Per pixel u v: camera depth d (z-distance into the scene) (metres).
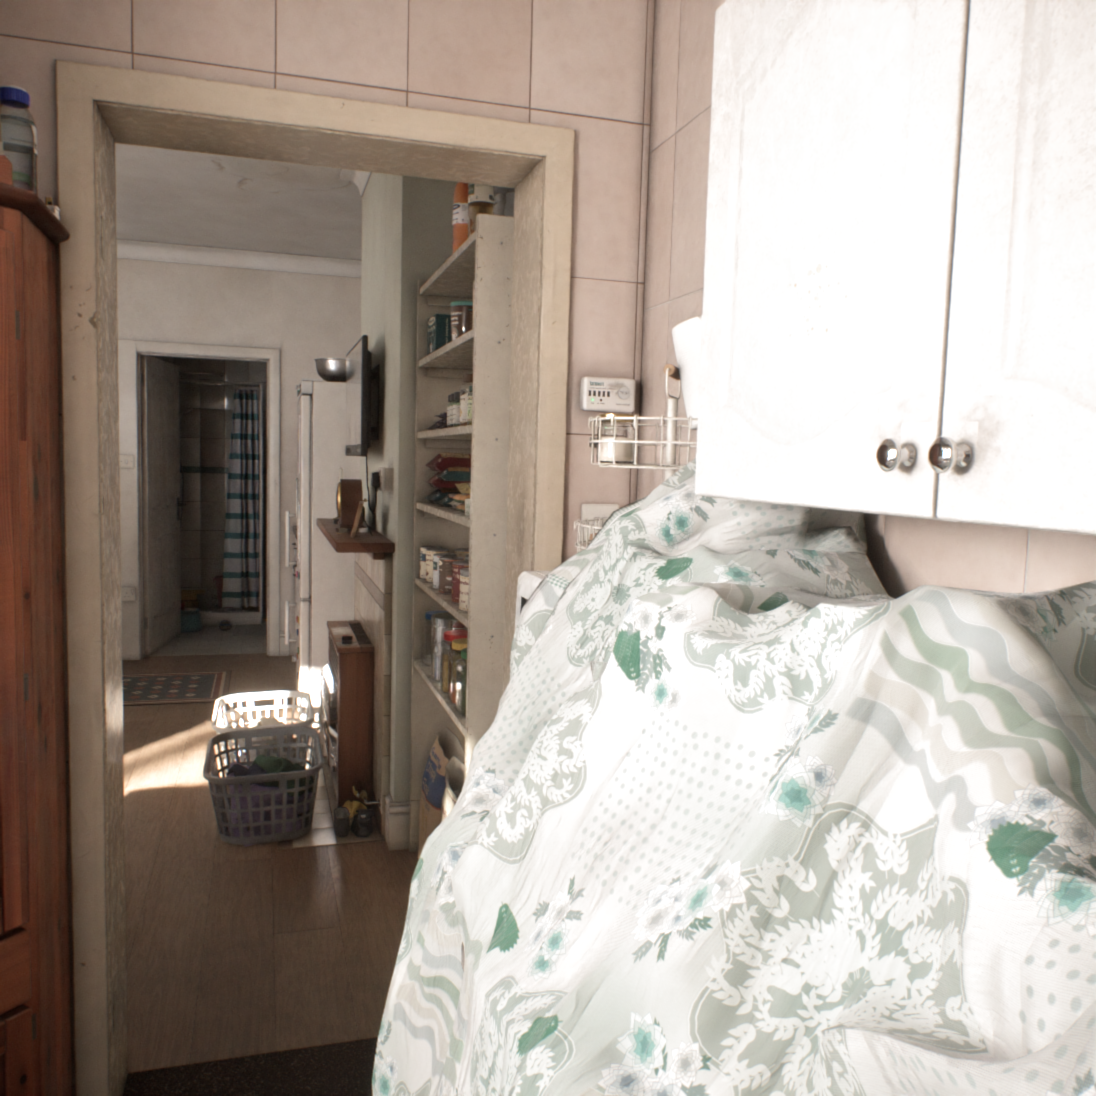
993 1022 0.565
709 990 0.723
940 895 0.645
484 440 2.398
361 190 4.471
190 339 6.319
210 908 2.959
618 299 2.082
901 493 0.798
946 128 0.745
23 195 1.480
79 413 1.784
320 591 4.798
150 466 6.479
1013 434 0.679
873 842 0.736
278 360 6.475
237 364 8.387
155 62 1.779
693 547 1.262
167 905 2.970
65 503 1.793
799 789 0.755
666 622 0.952
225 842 3.462
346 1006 2.454
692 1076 0.699
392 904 3.020
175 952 2.694
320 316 6.540
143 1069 2.182
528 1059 0.753
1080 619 0.795
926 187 0.768
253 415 7.729
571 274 2.046
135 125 1.866
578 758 0.972
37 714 1.609
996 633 0.740
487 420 2.395
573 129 2.001
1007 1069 0.437
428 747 3.402
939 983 0.623
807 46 0.937
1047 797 0.614
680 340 1.464
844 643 0.797
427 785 3.223
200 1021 2.372
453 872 1.000
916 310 0.779
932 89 0.761
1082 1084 0.402
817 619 0.832
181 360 8.253
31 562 1.567
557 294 2.024
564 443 2.061
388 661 3.490
